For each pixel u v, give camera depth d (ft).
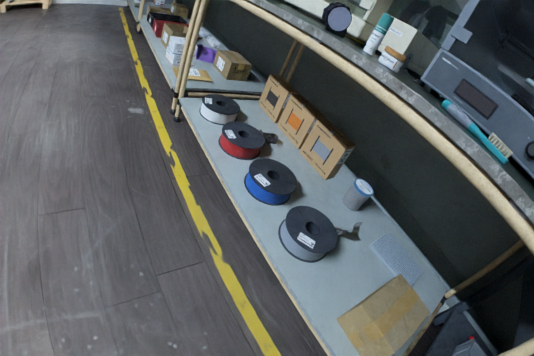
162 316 2.207
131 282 2.307
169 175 3.544
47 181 2.586
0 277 1.607
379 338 1.939
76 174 2.864
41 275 1.880
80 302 1.924
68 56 4.729
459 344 2.585
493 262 2.670
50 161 2.791
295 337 2.569
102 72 4.763
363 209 3.875
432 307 2.907
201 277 2.683
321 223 2.959
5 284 1.601
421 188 3.632
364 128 4.282
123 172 3.232
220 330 2.340
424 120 1.306
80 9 7.404
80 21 6.496
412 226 3.817
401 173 3.867
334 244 2.793
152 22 6.319
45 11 6.341
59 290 1.889
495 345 2.726
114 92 4.418
